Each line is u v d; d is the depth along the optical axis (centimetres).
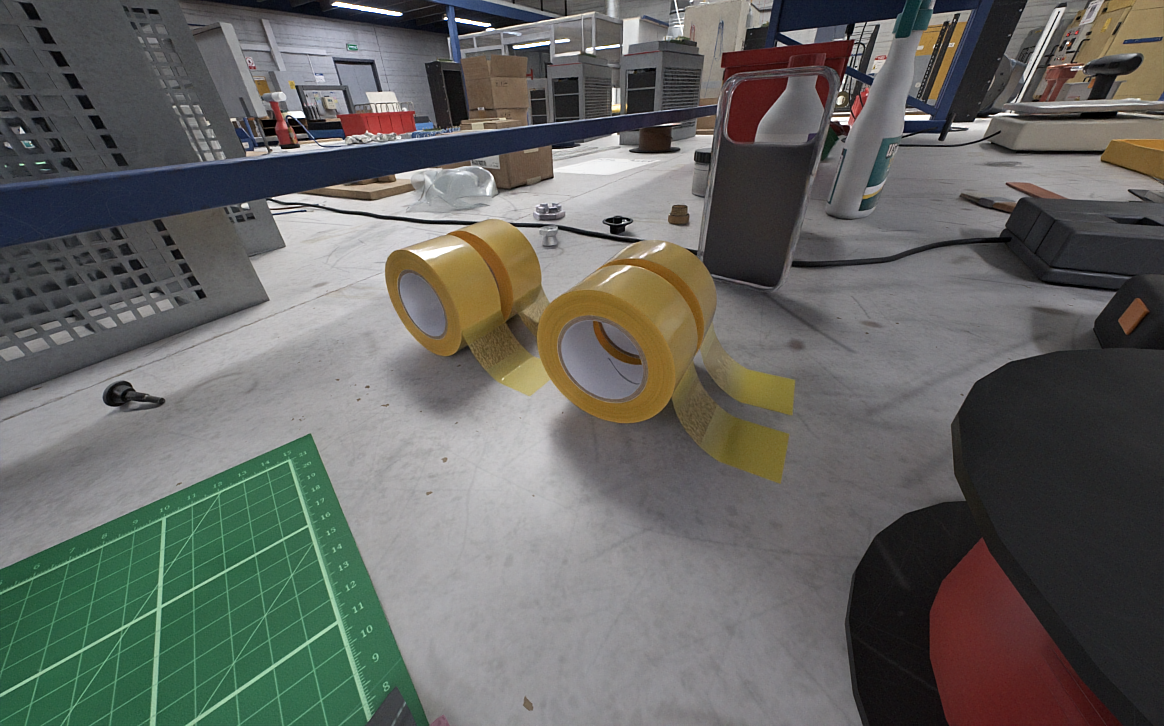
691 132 176.2
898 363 25.3
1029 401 10.4
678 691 11.8
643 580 14.6
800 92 41.8
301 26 762.3
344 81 858.4
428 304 29.7
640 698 11.7
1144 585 6.5
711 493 17.7
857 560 14.9
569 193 79.0
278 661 12.8
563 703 11.7
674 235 51.3
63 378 28.5
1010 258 39.4
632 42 731.8
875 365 25.3
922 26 44.6
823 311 31.8
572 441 20.8
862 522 16.2
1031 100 634.1
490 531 16.6
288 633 13.4
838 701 11.5
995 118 110.2
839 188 52.9
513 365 26.9
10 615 14.4
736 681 12.0
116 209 21.3
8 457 21.7
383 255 49.8
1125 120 84.6
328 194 89.3
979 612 10.4
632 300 17.6
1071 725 7.9
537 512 17.3
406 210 72.3
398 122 308.4
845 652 12.4
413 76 980.4
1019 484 8.3
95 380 28.0
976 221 50.4
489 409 23.3
